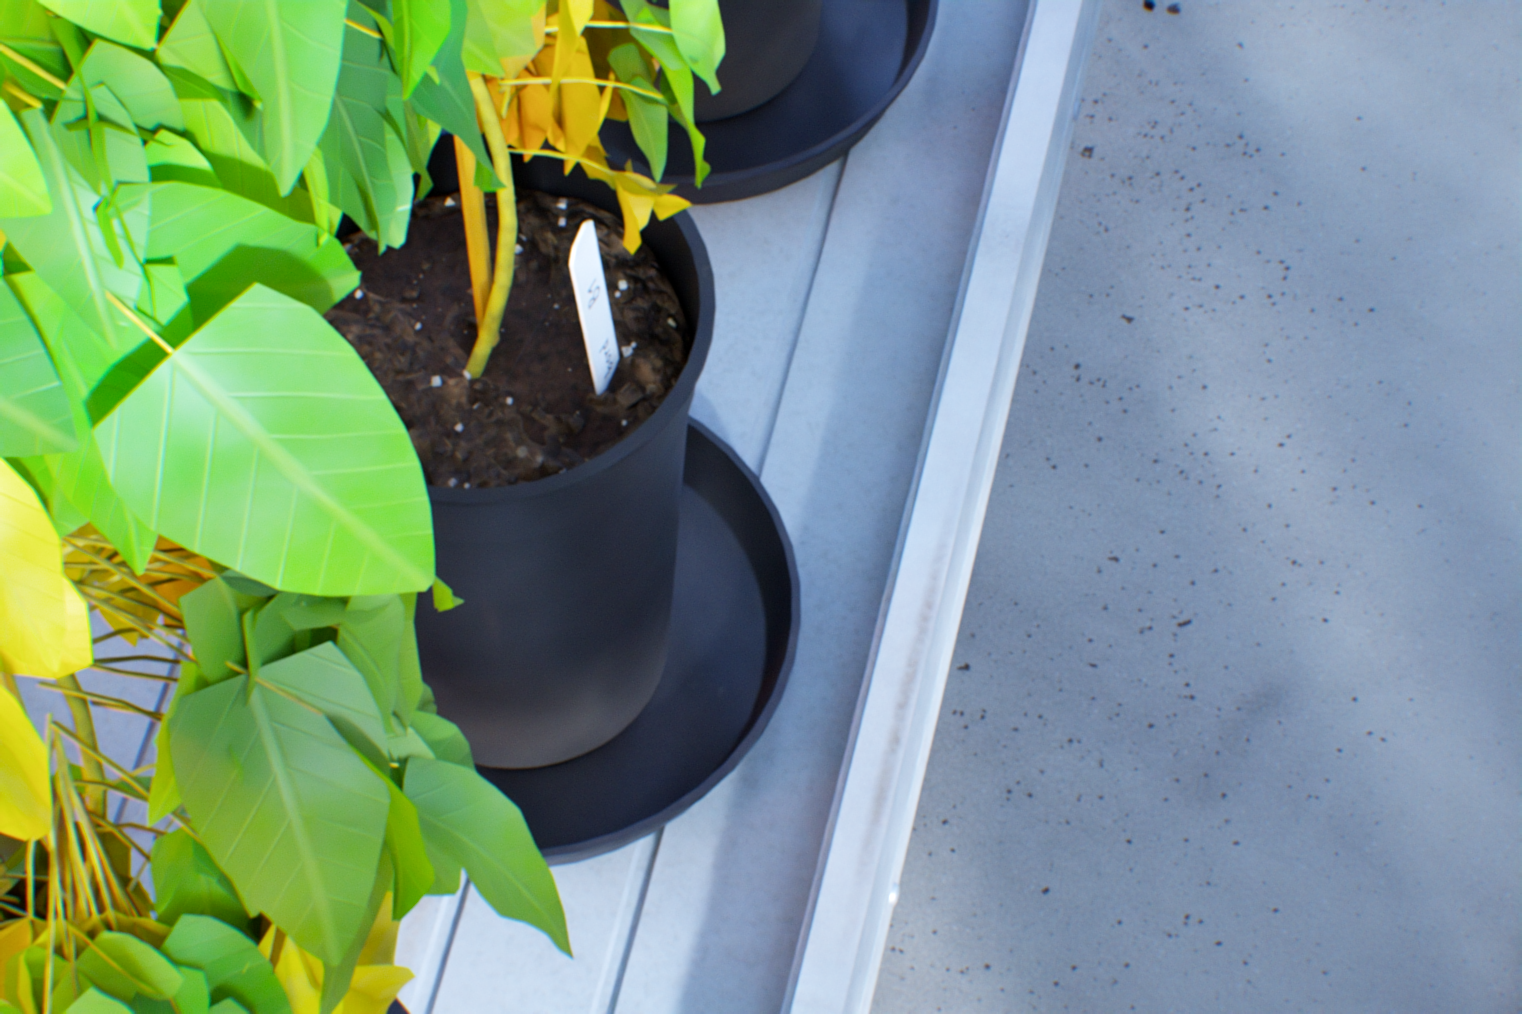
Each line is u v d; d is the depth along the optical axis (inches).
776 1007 52.35
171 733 29.41
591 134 46.47
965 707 88.84
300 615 29.99
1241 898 86.03
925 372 58.28
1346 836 86.90
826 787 54.27
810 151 59.12
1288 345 94.56
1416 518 91.69
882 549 56.50
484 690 51.81
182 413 23.13
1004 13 62.27
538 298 48.97
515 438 47.53
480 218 46.06
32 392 22.57
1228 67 99.54
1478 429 93.13
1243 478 92.36
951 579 55.62
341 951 30.83
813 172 60.28
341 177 24.68
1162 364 94.26
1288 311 95.14
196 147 23.50
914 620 53.76
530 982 52.59
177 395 23.09
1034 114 58.85
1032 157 58.38
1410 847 86.73
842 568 56.32
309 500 23.75
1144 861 86.57
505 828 32.90
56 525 24.32
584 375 48.30
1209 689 89.07
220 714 29.69
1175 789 87.60
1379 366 94.19
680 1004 52.39
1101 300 95.36
